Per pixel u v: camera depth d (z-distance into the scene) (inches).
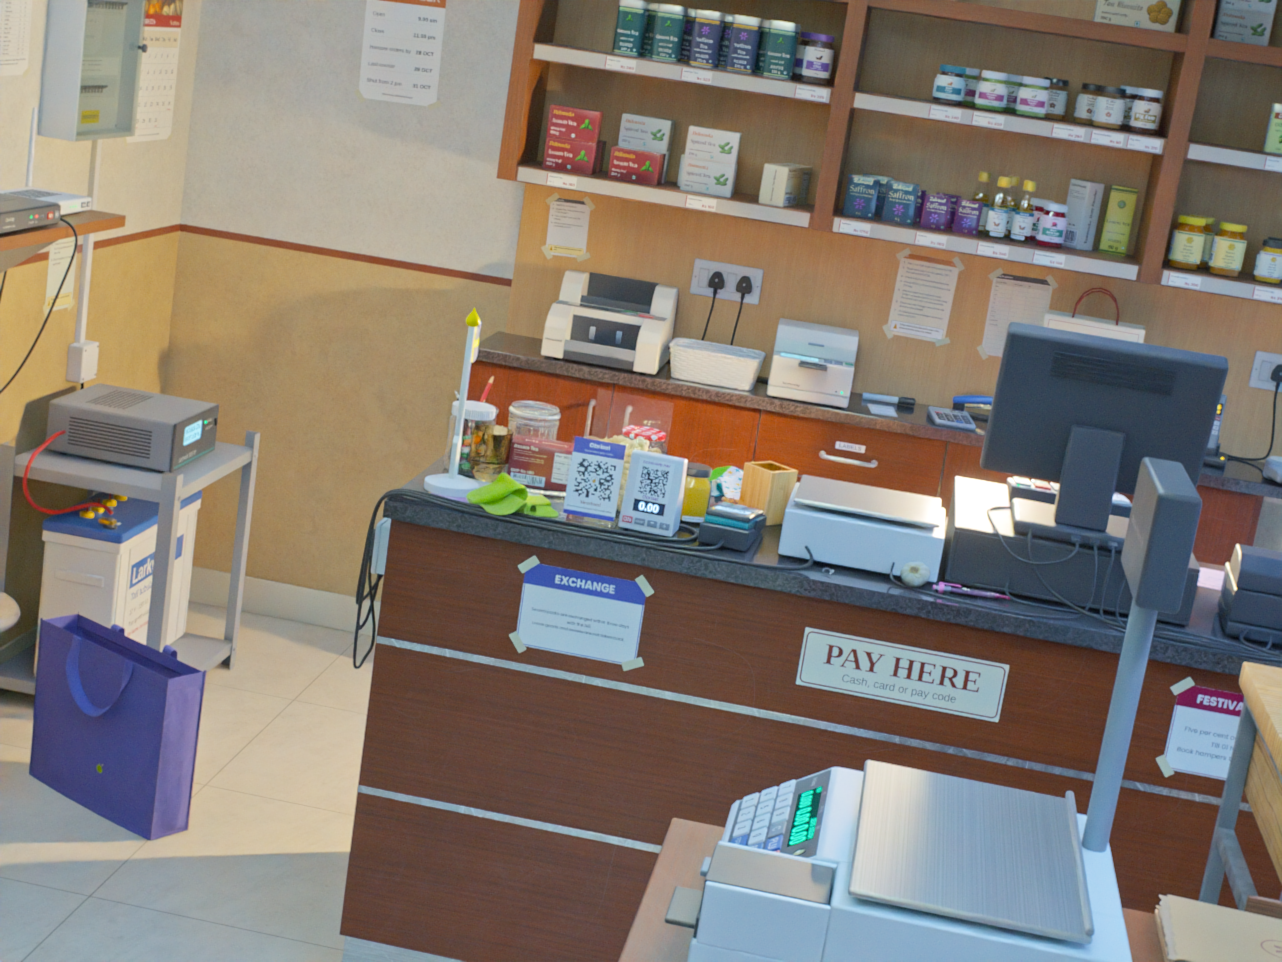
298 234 211.41
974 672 131.86
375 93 207.08
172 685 158.38
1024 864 76.17
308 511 217.34
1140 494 78.96
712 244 204.07
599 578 134.71
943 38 196.44
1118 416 132.17
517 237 207.70
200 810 168.01
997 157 197.85
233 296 213.90
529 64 193.35
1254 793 112.64
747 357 200.98
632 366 196.72
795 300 203.83
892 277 201.81
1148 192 193.54
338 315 212.44
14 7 167.47
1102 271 188.49
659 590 134.26
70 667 164.43
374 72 206.66
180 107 207.59
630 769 137.10
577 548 133.78
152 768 160.09
